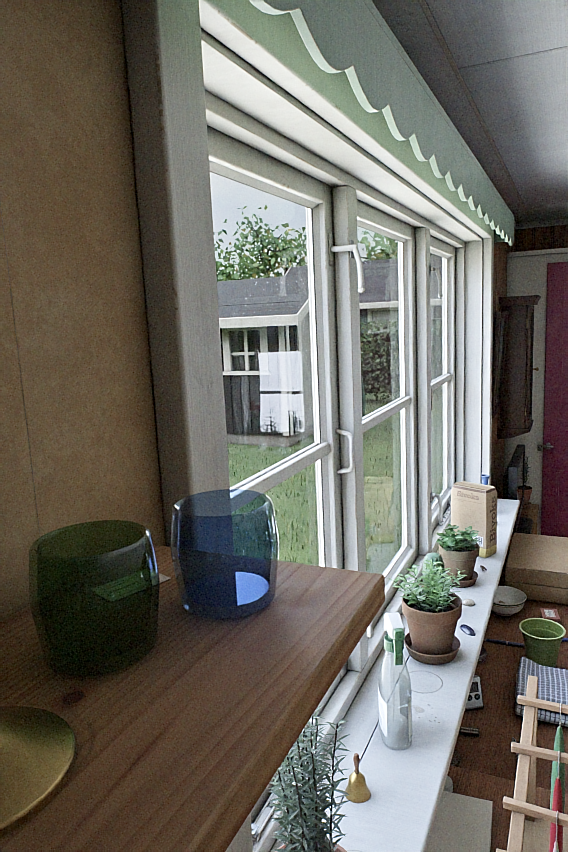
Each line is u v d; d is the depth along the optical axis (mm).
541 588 2090
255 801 247
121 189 465
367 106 689
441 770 1034
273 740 261
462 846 1064
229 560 452
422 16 980
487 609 1581
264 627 351
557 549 2247
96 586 418
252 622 358
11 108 373
